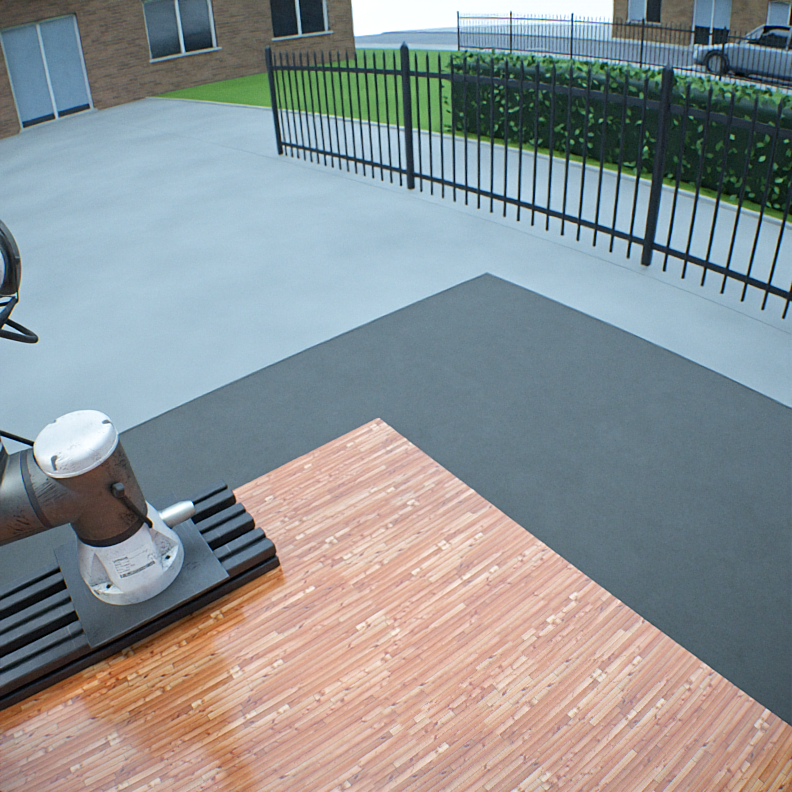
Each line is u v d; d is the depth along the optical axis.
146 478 2.011
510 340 2.615
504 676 0.599
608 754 0.514
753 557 1.568
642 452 1.977
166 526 0.679
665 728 0.527
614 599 0.666
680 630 1.410
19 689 0.568
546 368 2.423
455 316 2.816
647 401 2.205
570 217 3.401
